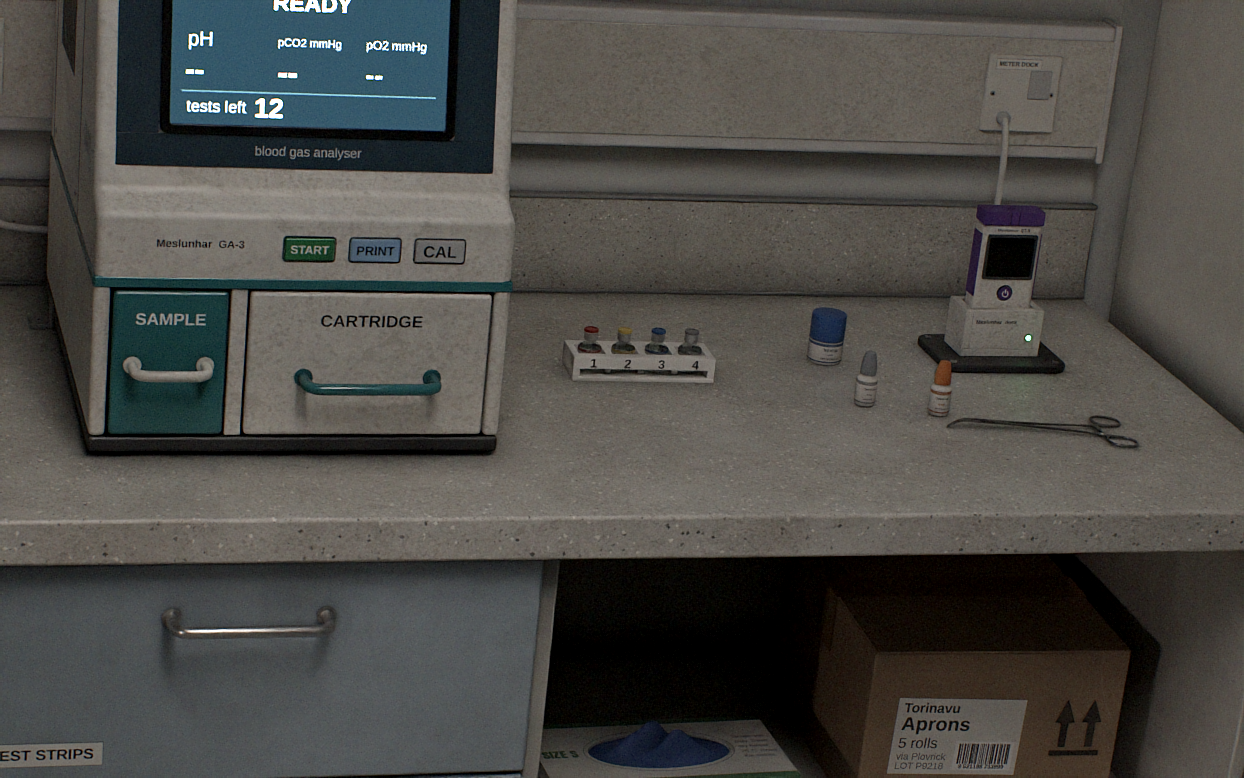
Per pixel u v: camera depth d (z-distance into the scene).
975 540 2.593
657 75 2.958
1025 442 2.763
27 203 2.869
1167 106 3.053
